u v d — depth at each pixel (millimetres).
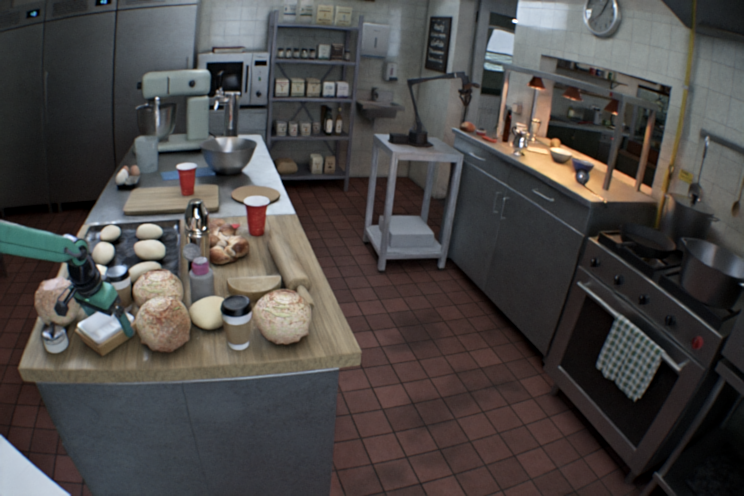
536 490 1591
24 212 3472
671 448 1475
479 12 3982
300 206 4162
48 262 2761
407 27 4532
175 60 3321
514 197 2509
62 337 811
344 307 2760
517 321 2524
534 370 2334
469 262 3016
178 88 2151
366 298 2875
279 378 964
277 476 1112
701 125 1770
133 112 3379
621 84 5565
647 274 1534
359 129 4877
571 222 2073
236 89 3762
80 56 2994
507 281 2612
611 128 5381
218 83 2005
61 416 828
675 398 1326
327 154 4886
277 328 917
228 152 1855
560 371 1995
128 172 1784
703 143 1775
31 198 3308
